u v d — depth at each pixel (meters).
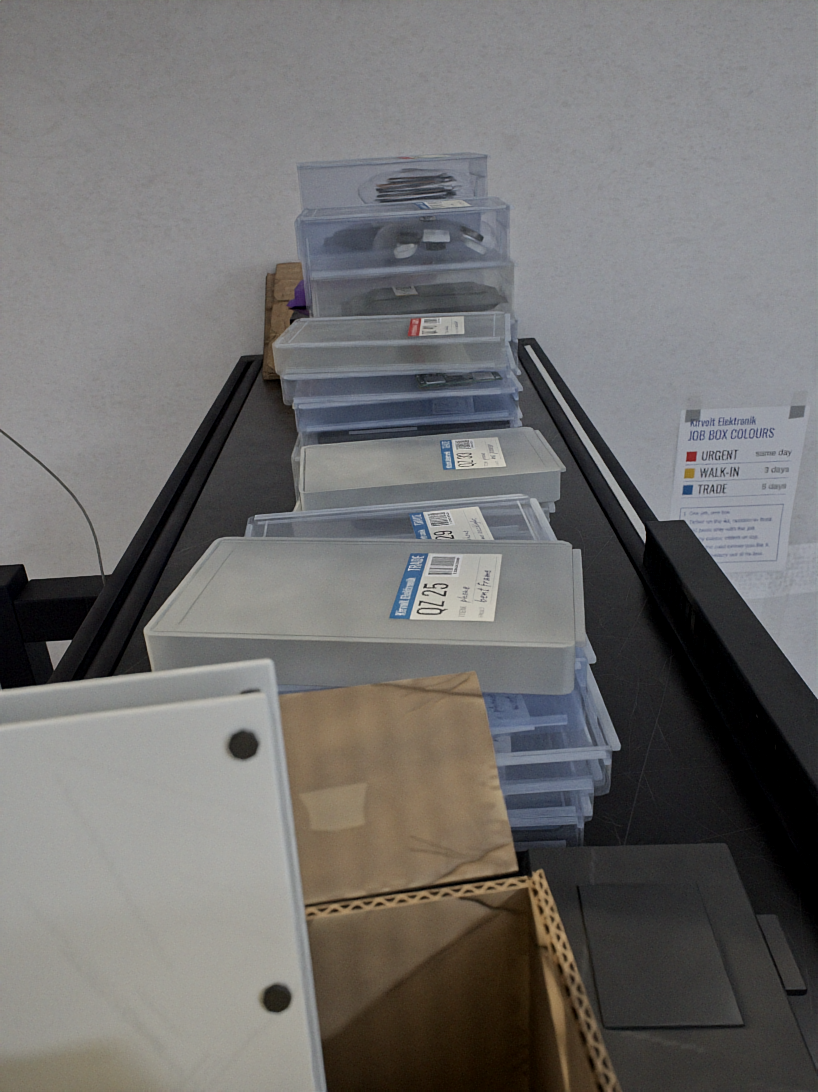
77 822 0.187
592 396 1.408
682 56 1.201
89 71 1.186
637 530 0.721
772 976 0.305
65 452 1.420
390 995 0.247
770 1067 0.277
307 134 1.228
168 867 0.191
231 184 1.253
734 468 1.469
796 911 0.382
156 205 1.262
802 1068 0.276
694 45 1.196
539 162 1.254
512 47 1.190
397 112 1.220
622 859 0.356
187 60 1.184
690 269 1.326
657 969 0.309
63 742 0.184
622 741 0.490
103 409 1.391
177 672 0.211
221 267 1.302
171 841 0.190
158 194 1.256
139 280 1.307
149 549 0.766
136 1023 0.196
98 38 1.169
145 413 1.396
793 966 0.309
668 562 0.600
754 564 1.542
